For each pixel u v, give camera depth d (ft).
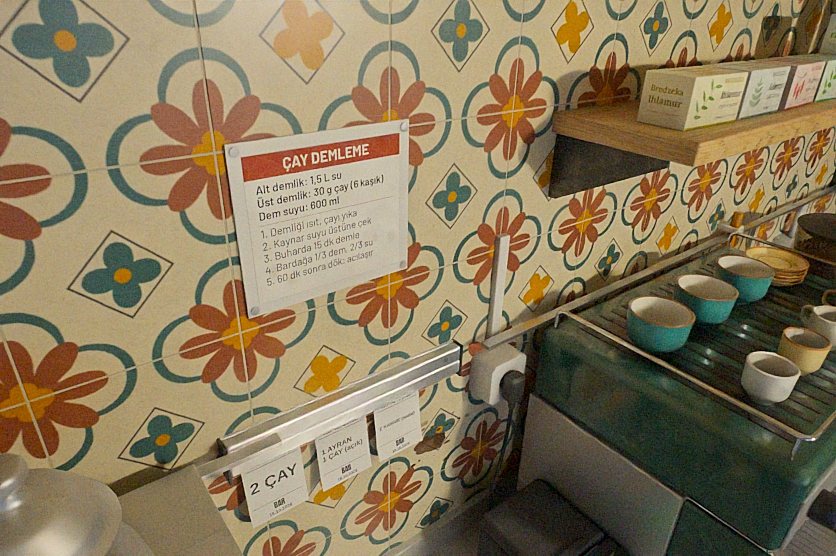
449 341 2.796
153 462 2.023
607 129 2.426
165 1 1.503
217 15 1.593
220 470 2.058
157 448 2.011
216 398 2.084
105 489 1.300
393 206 2.234
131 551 1.290
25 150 1.439
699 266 3.754
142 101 1.560
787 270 3.395
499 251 2.722
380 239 2.258
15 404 1.659
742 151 2.380
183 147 1.673
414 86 2.095
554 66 2.514
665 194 3.590
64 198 1.534
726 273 3.216
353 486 2.775
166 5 1.508
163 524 1.760
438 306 2.652
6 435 1.677
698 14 3.047
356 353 2.439
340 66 1.883
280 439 2.196
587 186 2.635
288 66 1.774
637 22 2.754
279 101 1.800
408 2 1.947
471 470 3.413
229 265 1.913
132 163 1.608
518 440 3.632
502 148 2.510
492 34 2.228
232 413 2.155
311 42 1.790
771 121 2.530
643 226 3.567
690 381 2.452
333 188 2.031
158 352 1.874
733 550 2.440
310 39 1.785
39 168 1.472
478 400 3.167
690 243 4.090
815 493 2.244
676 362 2.755
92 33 1.432
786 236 5.143
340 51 1.862
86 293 1.663
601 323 3.066
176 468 2.094
